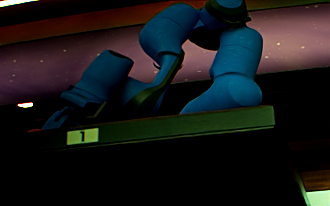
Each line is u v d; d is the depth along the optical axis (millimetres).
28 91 4850
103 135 1047
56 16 4424
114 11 4173
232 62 1792
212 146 1068
